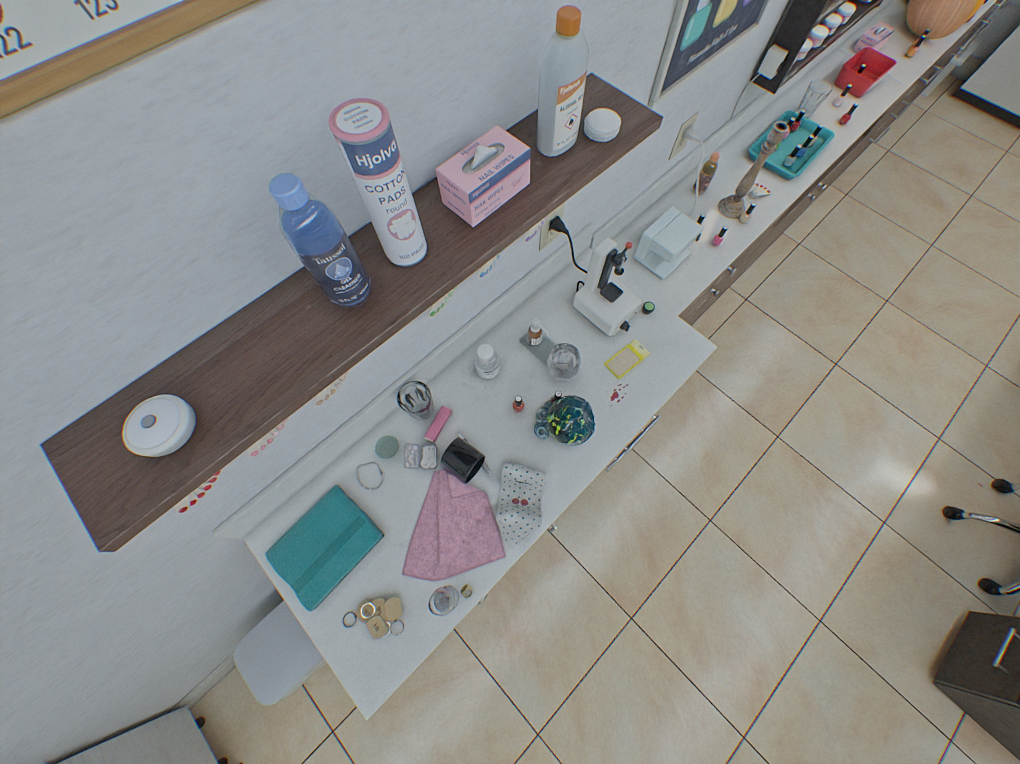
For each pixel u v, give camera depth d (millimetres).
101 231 423
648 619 1733
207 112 420
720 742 1578
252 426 530
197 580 1029
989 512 1895
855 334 2242
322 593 931
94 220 414
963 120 2878
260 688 1299
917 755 1563
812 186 1847
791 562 1815
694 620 1731
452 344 1114
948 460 1984
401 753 1565
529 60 672
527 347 1208
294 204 440
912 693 1636
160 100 389
